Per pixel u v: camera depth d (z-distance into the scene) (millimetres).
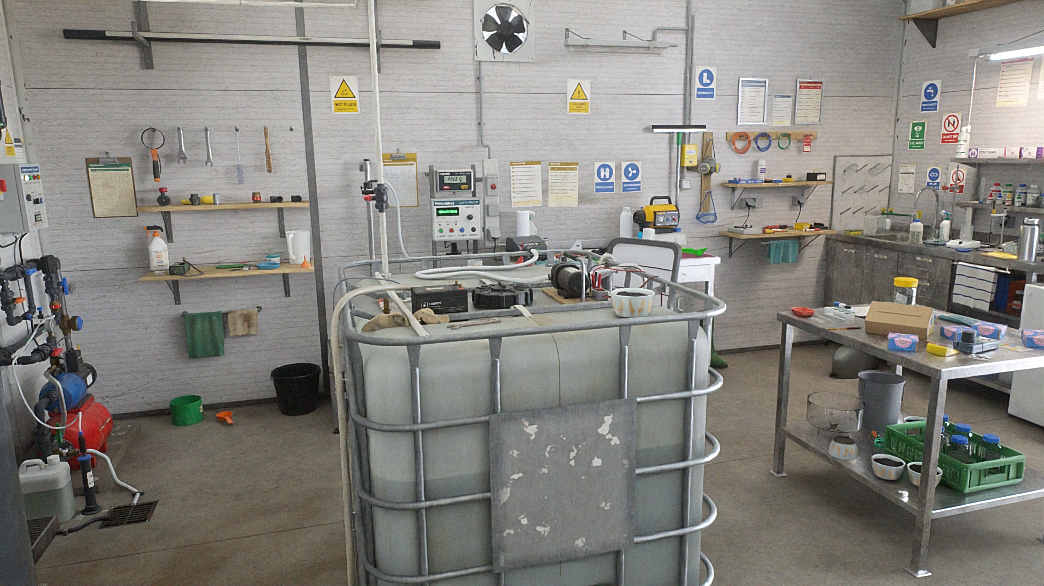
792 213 5146
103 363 4009
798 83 4940
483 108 4350
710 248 5005
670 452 1811
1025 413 3792
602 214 4716
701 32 4668
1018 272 4394
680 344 1765
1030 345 2563
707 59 4717
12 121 3572
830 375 4654
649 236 4212
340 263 4282
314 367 4274
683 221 4901
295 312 4261
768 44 4826
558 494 1693
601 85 4540
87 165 3793
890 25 5077
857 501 3034
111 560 2668
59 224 3812
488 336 1566
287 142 4063
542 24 4355
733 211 5001
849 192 5233
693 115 4767
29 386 3448
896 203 5296
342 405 1833
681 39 4637
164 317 4055
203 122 3918
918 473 2615
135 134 3833
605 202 4705
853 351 4616
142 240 3944
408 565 1668
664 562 1873
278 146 4053
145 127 3841
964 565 2563
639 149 4702
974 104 4609
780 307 5276
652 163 4749
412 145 4270
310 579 2532
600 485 1722
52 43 3645
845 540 2736
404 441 1603
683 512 1842
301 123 4065
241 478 3328
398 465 1618
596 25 4454
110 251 3909
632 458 1734
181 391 4160
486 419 1603
